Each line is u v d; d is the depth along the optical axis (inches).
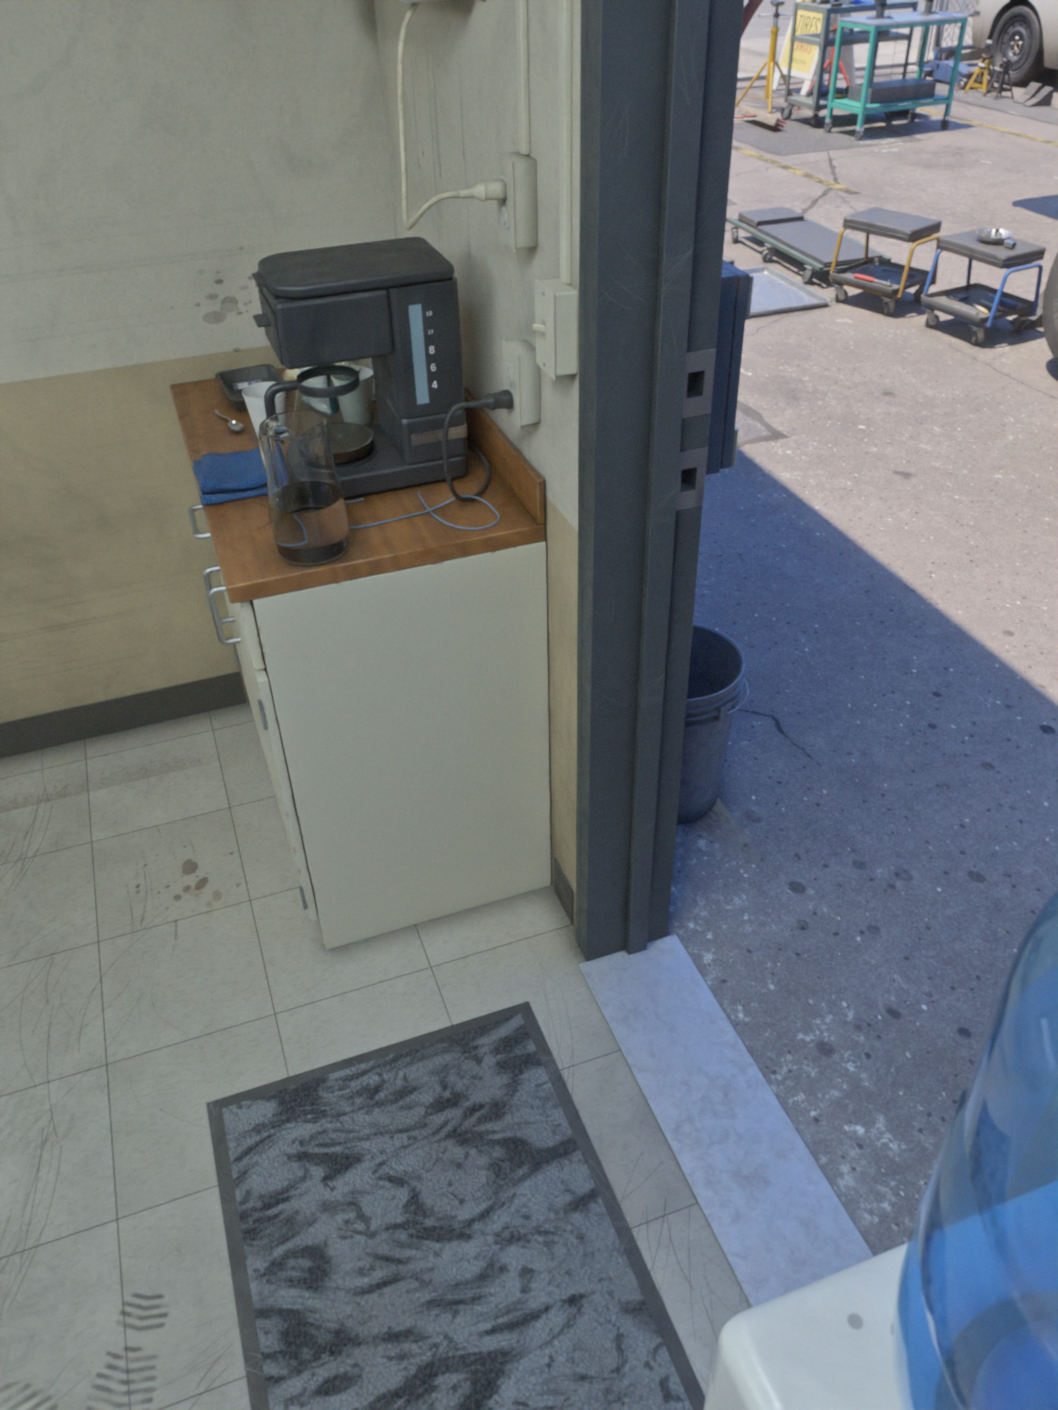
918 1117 73.06
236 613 78.21
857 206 261.37
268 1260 66.28
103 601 99.66
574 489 63.77
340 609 68.25
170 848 94.85
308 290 64.37
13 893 91.08
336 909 83.34
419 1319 63.39
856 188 275.39
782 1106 73.94
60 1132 73.66
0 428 88.12
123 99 78.29
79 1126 73.98
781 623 120.39
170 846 95.05
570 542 66.58
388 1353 61.98
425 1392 60.35
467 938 86.14
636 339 55.27
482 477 75.44
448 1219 68.03
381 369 73.14
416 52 73.27
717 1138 72.03
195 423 83.98
